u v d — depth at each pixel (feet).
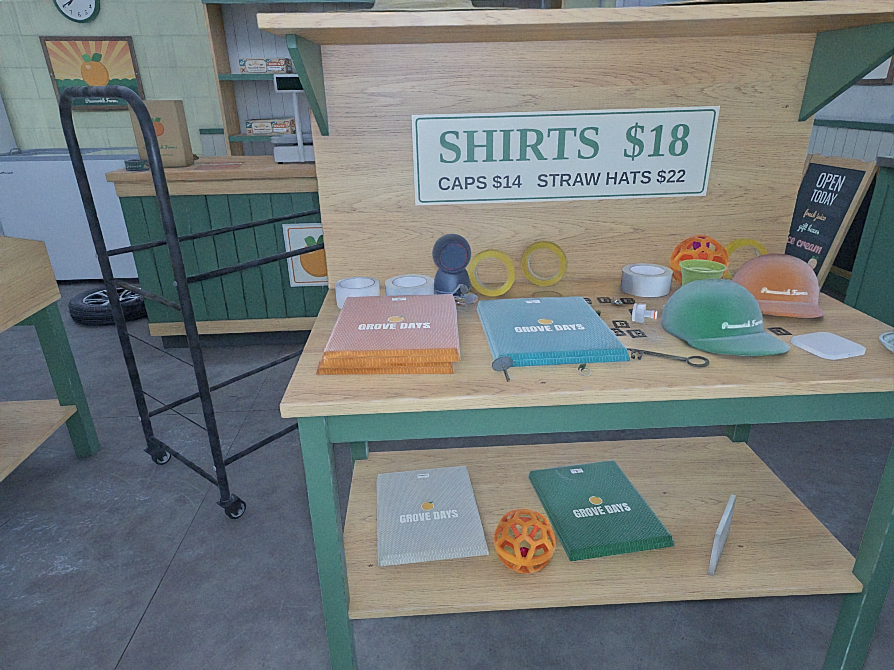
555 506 4.506
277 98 14.433
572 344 3.461
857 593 3.917
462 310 4.232
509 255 4.730
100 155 12.717
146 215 9.186
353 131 4.300
